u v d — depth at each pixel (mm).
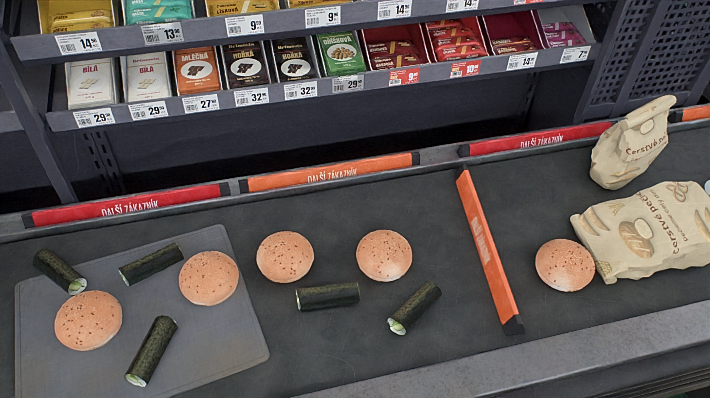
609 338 921
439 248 1076
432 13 1139
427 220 1127
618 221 1052
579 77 1483
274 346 923
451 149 1280
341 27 1126
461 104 1691
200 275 946
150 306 969
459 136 1786
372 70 1216
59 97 1161
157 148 1527
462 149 1244
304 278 1021
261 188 1167
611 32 1201
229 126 1535
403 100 1624
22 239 1075
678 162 1264
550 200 1172
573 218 1105
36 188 1521
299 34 1115
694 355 918
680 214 1018
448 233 1103
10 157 1433
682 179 1224
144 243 1073
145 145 1510
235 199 1141
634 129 1105
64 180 1109
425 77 1244
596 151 1177
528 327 956
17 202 1538
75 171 1513
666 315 954
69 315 887
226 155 1604
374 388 853
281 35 1106
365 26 1139
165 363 894
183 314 959
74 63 1166
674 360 911
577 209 1155
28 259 1042
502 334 945
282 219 1123
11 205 1540
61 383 868
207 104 1152
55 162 1074
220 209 1139
